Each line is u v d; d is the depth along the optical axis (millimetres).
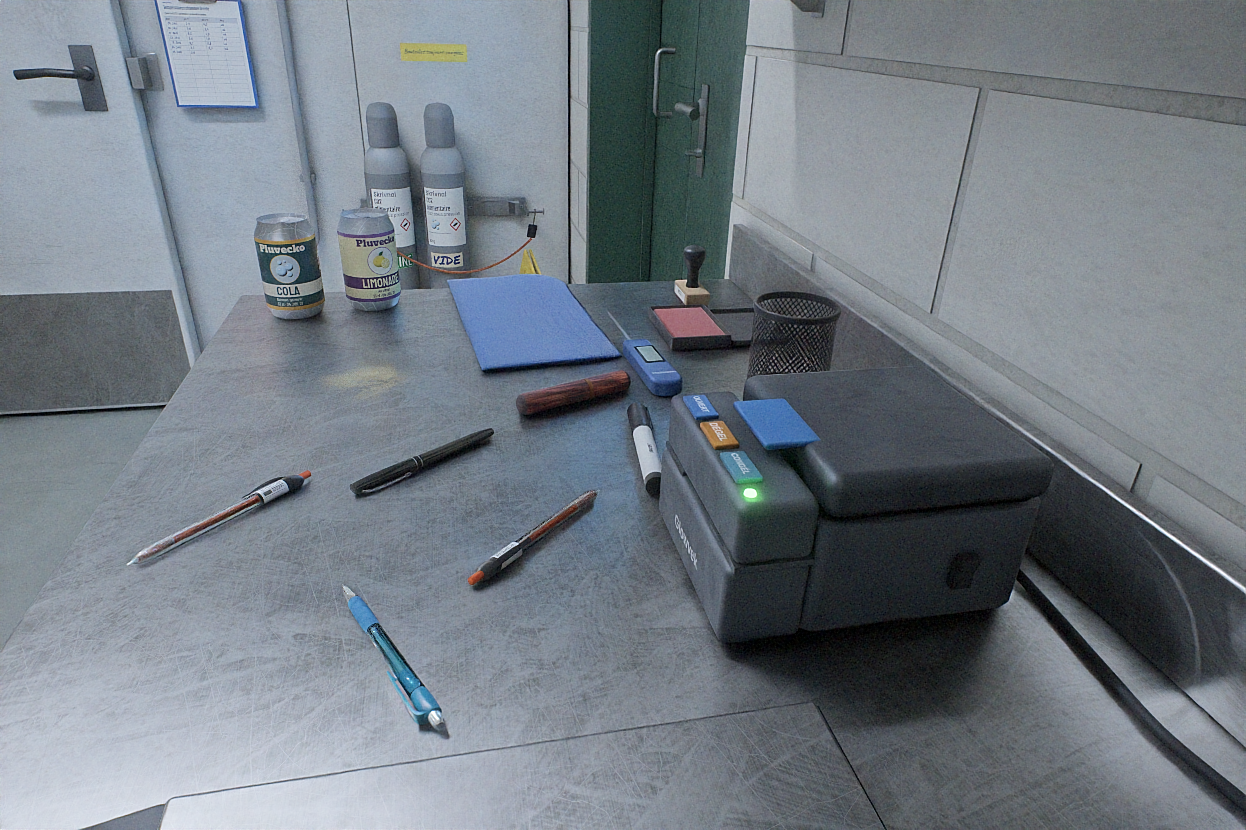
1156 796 390
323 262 2648
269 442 677
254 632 472
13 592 1834
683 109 1790
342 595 504
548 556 547
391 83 2446
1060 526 536
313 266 931
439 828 328
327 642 466
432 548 551
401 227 2494
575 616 493
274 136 2445
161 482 616
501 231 2725
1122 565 487
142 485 611
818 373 557
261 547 546
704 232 1954
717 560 456
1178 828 374
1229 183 429
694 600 511
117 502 589
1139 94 482
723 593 450
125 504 587
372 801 338
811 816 338
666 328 923
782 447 463
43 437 2484
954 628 495
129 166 2323
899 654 472
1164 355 476
